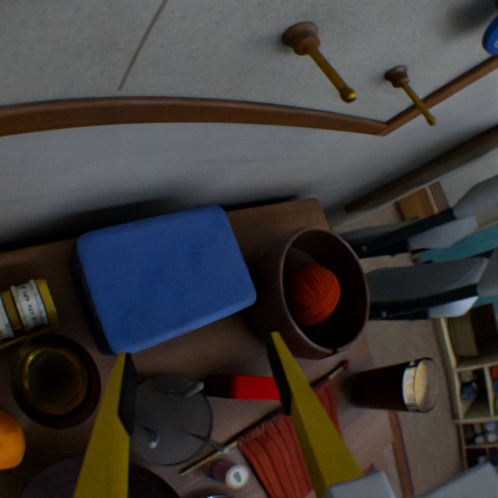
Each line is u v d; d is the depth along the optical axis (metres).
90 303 0.292
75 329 0.329
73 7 0.097
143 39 0.132
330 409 0.461
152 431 0.294
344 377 0.505
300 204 0.559
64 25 0.104
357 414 0.498
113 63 0.140
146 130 0.246
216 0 0.122
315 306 0.403
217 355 0.407
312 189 0.601
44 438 0.273
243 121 0.235
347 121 0.288
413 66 0.220
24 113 0.138
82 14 0.103
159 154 0.292
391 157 0.548
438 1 0.142
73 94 0.149
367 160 0.524
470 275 0.678
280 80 0.204
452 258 1.921
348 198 0.796
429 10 0.151
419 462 1.710
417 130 0.441
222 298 0.348
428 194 1.989
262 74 0.192
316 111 0.259
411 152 0.553
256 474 0.381
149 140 0.263
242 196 0.506
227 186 0.440
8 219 0.287
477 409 1.958
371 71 0.218
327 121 0.277
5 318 0.247
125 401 0.110
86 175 0.276
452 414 2.045
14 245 0.355
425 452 1.766
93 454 0.086
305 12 0.143
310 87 0.223
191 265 0.340
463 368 1.940
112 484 0.080
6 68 0.109
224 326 0.424
